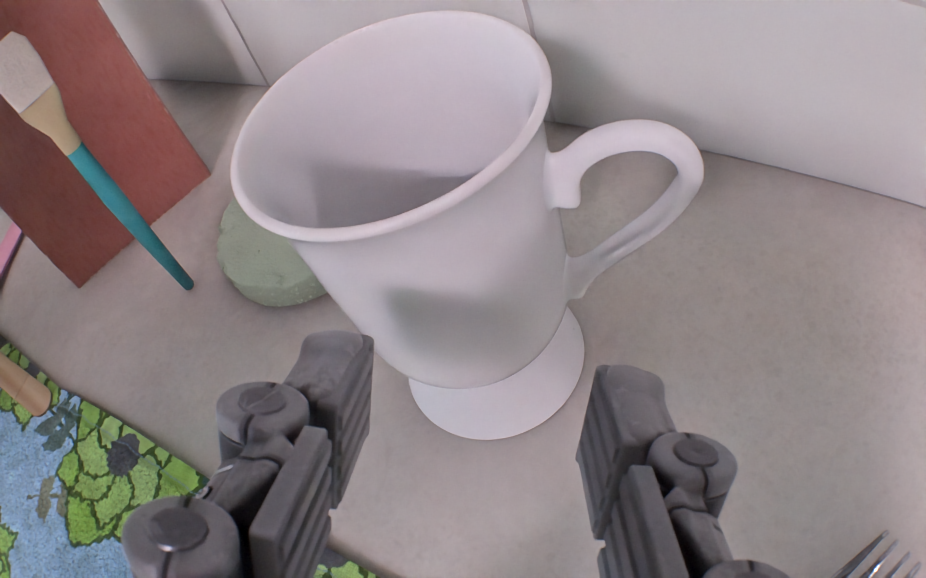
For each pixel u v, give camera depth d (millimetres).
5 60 195
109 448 266
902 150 221
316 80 181
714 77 248
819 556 175
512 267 163
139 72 305
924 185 227
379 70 187
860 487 184
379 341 184
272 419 94
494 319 173
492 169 132
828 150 245
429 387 238
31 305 352
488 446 231
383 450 240
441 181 223
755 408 212
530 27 275
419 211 130
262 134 170
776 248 247
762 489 195
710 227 261
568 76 289
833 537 177
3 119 263
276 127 174
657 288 251
